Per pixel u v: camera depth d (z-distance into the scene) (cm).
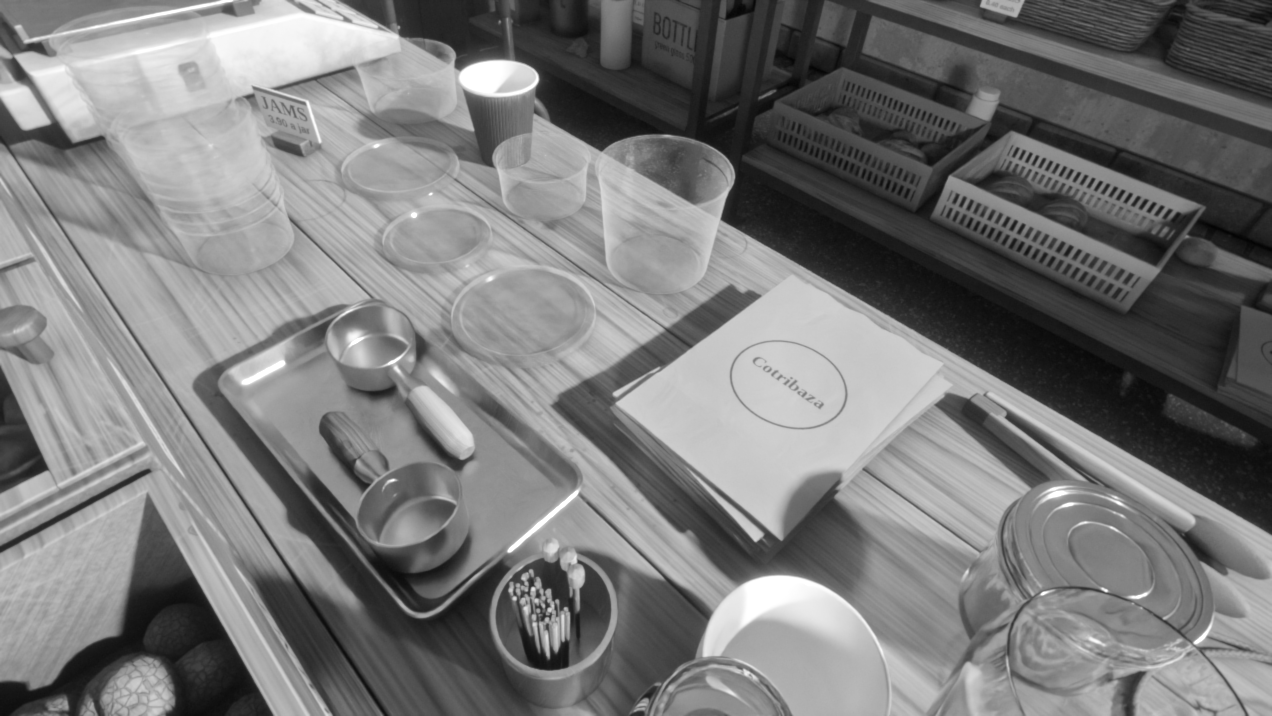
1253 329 143.8
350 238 60.4
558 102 268.5
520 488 42.4
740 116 188.3
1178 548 31.9
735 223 213.4
